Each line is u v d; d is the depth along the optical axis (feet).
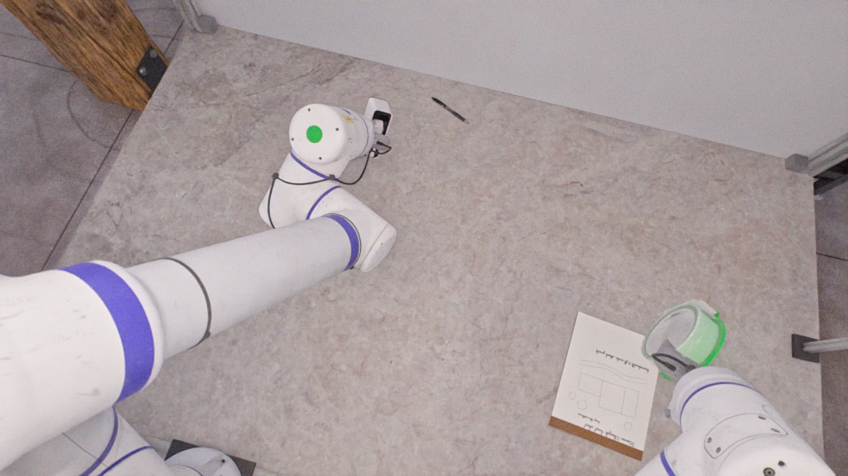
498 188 4.142
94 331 1.149
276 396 3.483
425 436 3.422
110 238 3.866
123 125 6.927
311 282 2.106
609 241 4.001
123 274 1.299
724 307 3.832
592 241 3.996
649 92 4.010
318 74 4.503
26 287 1.122
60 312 1.111
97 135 6.848
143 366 1.272
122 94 6.691
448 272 3.859
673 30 3.384
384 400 3.498
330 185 2.708
